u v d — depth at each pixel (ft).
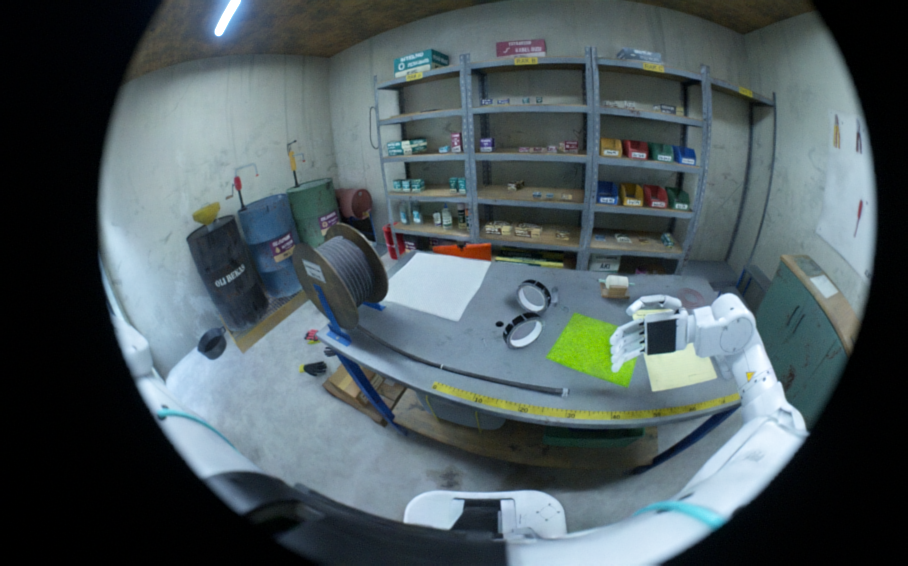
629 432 2.074
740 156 4.580
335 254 1.741
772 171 3.287
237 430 1.442
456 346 1.897
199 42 1.625
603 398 1.276
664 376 1.286
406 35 6.554
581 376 1.502
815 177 1.544
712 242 5.783
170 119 1.940
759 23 1.795
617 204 5.402
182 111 2.338
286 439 1.981
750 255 4.226
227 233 3.744
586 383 1.433
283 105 6.289
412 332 2.042
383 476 1.991
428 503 1.191
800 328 1.130
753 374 0.495
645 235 6.207
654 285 2.387
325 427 2.608
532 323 2.121
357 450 2.357
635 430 1.954
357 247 1.969
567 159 5.340
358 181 9.295
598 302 2.288
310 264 1.641
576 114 6.090
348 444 2.422
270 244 5.135
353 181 9.392
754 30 2.268
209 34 1.729
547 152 5.645
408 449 2.598
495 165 7.336
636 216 6.490
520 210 7.598
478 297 2.531
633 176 6.147
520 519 1.000
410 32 6.479
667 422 0.937
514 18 5.519
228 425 1.377
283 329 4.789
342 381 3.144
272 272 5.264
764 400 0.311
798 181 2.236
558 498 1.668
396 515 1.305
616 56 5.111
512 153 5.698
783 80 1.966
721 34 3.399
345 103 8.203
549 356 1.720
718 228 5.572
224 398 1.942
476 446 2.315
